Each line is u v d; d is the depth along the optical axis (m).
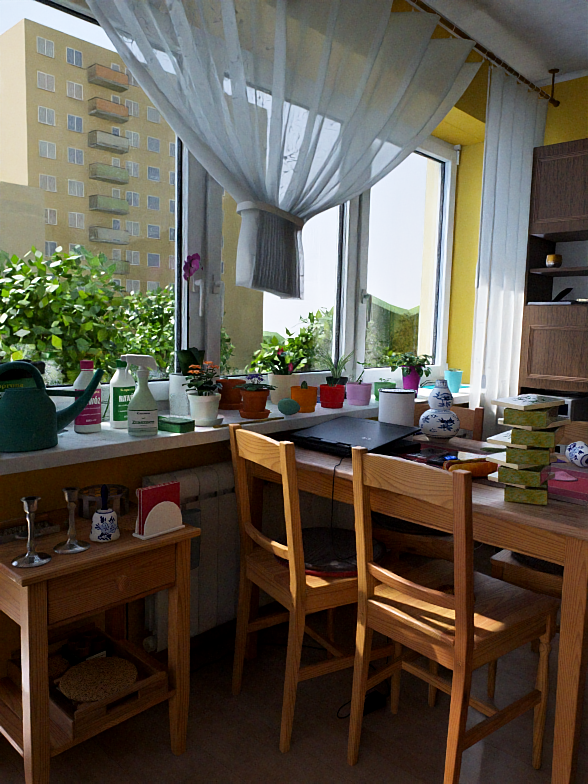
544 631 1.567
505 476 1.425
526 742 1.726
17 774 1.556
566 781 1.353
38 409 1.475
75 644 1.692
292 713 1.654
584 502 1.440
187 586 1.594
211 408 1.896
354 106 2.105
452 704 1.384
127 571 1.462
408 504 1.605
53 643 1.716
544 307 3.067
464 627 1.349
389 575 1.499
